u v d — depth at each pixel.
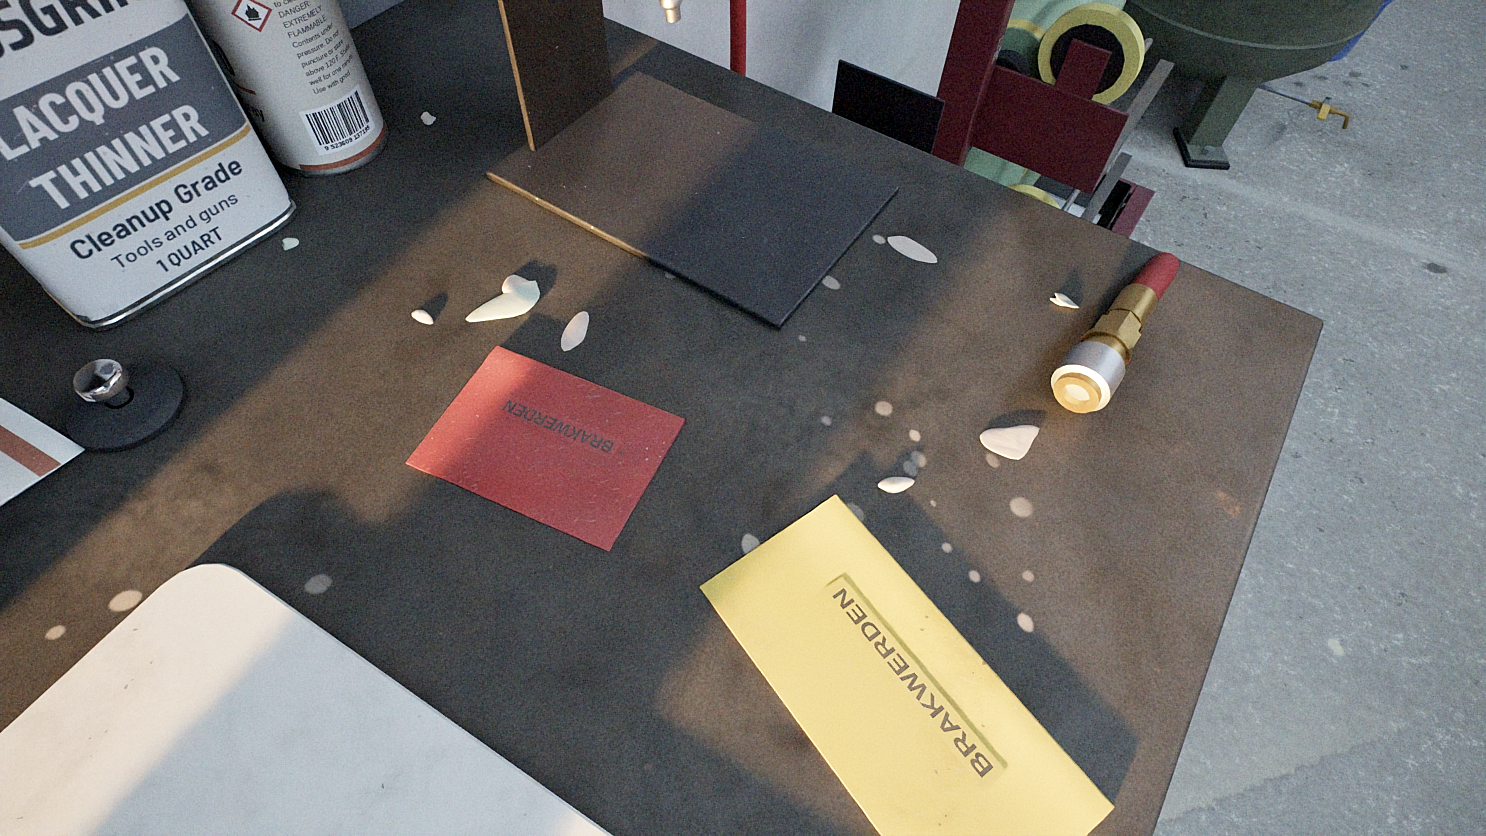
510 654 0.309
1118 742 0.298
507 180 0.457
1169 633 0.323
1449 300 1.696
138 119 0.353
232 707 0.290
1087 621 0.324
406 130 0.487
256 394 0.374
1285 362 0.405
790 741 0.295
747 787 0.285
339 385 0.378
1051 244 0.449
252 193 0.412
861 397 0.384
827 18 1.213
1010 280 0.432
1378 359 1.596
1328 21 1.655
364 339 0.395
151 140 0.361
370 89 0.459
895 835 0.277
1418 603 1.303
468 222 0.444
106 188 0.357
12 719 0.290
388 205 0.449
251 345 0.390
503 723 0.295
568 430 0.365
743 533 0.342
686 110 0.499
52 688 0.292
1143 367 0.401
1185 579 0.336
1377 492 1.421
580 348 0.396
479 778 0.280
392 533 0.336
